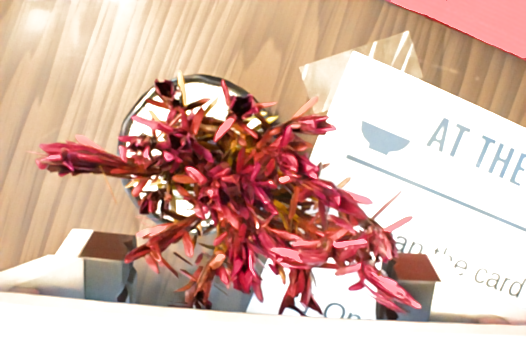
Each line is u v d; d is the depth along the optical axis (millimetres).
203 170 152
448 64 253
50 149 123
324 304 265
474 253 266
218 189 137
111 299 136
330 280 264
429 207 262
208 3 244
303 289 140
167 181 163
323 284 264
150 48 245
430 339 96
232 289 262
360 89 252
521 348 95
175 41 245
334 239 146
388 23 249
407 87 253
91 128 248
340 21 248
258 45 248
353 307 266
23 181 250
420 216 262
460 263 267
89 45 243
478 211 264
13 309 94
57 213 253
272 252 133
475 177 261
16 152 248
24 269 123
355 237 147
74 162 126
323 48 249
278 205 173
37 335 88
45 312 94
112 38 243
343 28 249
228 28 246
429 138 257
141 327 93
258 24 246
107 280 134
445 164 259
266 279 262
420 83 253
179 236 150
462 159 260
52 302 98
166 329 93
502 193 263
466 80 255
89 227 254
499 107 258
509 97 257
